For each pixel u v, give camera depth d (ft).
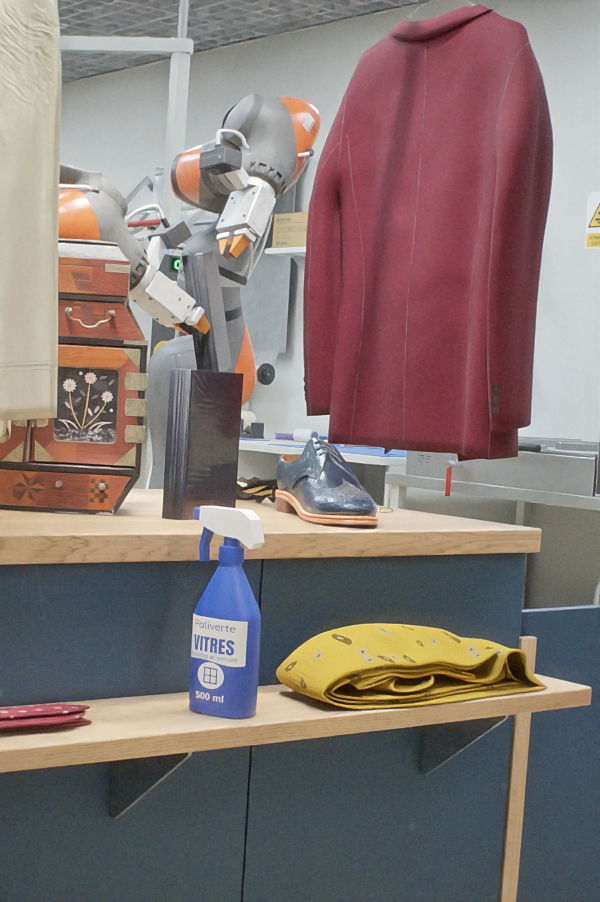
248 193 9.414
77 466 7.355
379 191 8.758
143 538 6.669
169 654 6.916
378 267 8.769
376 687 6.984
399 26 8.631
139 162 26.678
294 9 22.134
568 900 8.806
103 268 7.298
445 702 7.067
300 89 23.283
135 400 7.361
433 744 7.853
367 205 8.856
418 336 8.452
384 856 7.817
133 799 6.637
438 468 17.383
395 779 7.822
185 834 7.042
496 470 16.691
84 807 6.699
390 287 8.639
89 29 24.015
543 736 8.558
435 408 8.405
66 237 8.368
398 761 7.825
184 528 6.980
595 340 18.770
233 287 10.978
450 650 7.404
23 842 6.524
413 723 6.958
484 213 8.102
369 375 8.855
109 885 6.807
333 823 7.589
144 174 26.548
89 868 6.737
